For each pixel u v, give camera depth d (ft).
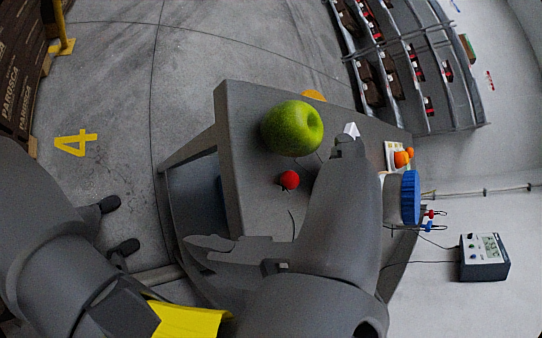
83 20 1.736
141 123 2.802
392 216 0.844
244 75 4.357
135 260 2.471
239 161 0.742
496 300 0.605
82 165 2.061
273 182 0.845
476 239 1.516
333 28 8.525
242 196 0.736
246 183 0.753
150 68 2.891
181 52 3.313
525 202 1.599
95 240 2.063
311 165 1.031
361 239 0.217
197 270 2.213
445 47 5.583
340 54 8.364
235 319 0.170
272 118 0.698
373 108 8.568
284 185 0.817
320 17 7.737
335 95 7.228
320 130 0.746
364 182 0.277
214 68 3.828
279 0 5.715
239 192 0.729
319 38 7.170
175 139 3.214
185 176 2.468
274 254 0.307
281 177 0.824
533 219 1.008
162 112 3.066
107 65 2.306
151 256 2.675
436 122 6.875
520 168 3.401
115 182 2.443
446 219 2.979
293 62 5.678
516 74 2.766
